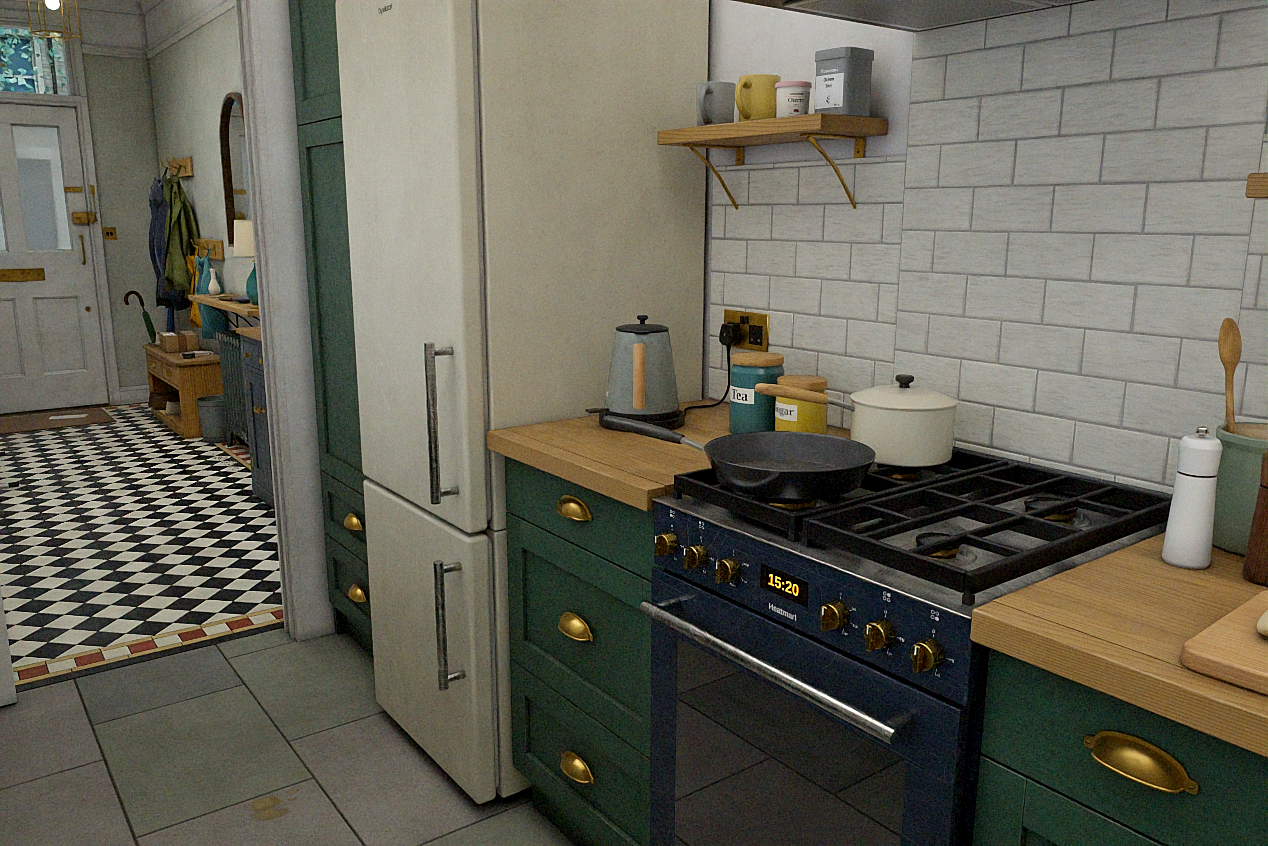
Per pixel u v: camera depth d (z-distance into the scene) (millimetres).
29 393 6687
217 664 2965
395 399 2273
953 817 1173
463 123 1883
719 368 2322
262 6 2739
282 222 2872
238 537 4133
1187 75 1412
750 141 2018
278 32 2776
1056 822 1094
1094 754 1028
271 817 2210
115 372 6964
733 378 1952
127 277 6925
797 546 1354
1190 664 950
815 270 2036
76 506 4569
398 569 2392
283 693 2786
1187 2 1400
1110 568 1229
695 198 2258
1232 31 1358
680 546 1545
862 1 1481
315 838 2137
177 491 4820
